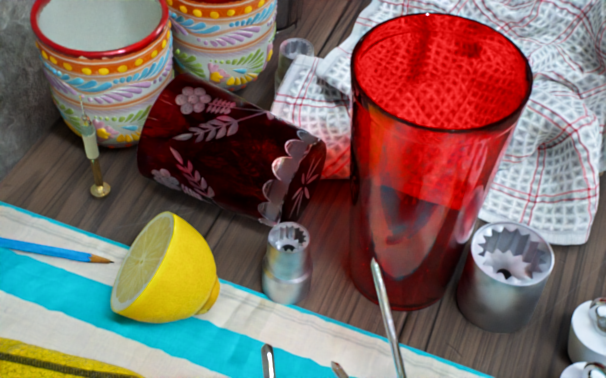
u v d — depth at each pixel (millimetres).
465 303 504
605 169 577
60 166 579
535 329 507
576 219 544
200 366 481
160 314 469
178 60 601
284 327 500
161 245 469
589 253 547
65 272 521
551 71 627
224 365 482
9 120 648
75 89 529
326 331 499
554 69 629
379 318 508
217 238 543
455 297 520
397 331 503
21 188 565
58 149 590
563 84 635
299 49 612
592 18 652
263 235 546
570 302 521
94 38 589
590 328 475
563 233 546
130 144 577
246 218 555
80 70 515
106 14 578
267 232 548
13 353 459
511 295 475
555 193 561
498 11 660
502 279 472
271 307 509
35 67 658
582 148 543
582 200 544
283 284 496
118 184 571
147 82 537
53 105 699
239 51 584
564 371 454
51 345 487
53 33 558
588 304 485
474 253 483
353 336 498
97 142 572
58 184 569
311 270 503
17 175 572
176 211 557
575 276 534
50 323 497
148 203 560
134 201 561
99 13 577
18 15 619
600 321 474
